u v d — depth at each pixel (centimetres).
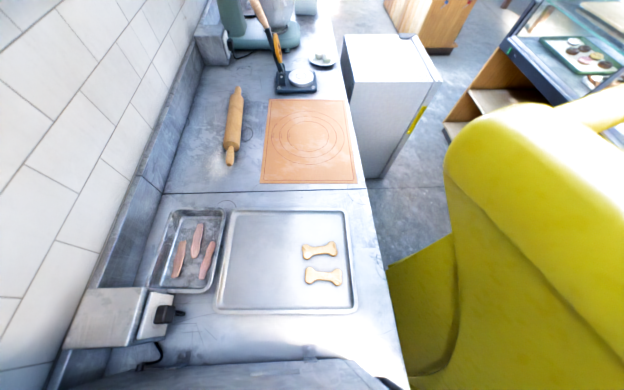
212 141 77.8
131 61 58.5
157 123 67.8
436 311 61.7
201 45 93.3
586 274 25.7
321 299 52.4
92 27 47.3
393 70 108.9
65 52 41.6
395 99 112.9
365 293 53.6
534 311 34.3
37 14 37.2
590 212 23.6
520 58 130.3
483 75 160.4
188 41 90.8
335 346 48.1
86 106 45.5
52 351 38.0
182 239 59.4
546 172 26.0
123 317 39.5
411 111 119.9
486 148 31.4
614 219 22.2
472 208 38.4
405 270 70.0
